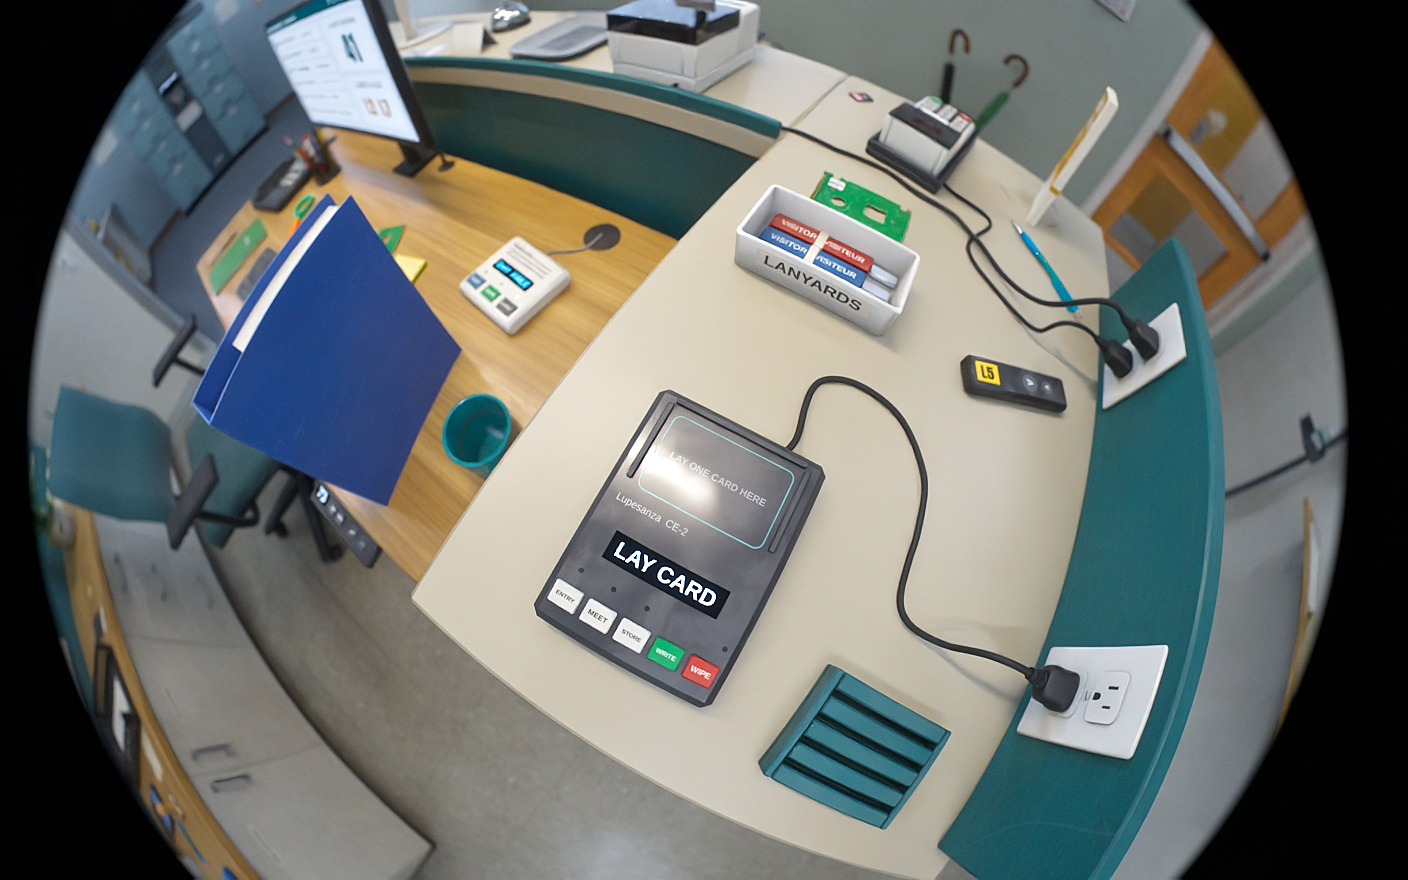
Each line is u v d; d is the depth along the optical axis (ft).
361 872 1.637
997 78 3.599
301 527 3.863
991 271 1.229
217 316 4.964
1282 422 1.953
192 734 1.345
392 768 3.056
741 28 1.388
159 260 5.962
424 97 2.100
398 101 1.423
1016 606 0.875
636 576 0.825
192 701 1.611
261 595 3.535
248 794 1.415
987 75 3.659
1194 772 1.416
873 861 0.665
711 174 1.757
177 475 3.939
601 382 1.054
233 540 3.720
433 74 1.821
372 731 3.178
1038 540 0.931
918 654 0.847
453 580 0.888
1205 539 0.446
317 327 1.049
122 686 0.930
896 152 1.332
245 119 6.492
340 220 0.981
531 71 1.588
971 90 4.004
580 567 0.829
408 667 3.467
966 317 1.154
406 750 3.153
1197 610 0.398
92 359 2.029
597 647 0.781
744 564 0.837
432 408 1.802
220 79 4.640
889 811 0.669
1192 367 0.622
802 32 4.640
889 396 1.057
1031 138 3.977
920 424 1.033
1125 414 0.888
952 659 0.839
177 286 5.408
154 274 5.760
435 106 2.150
